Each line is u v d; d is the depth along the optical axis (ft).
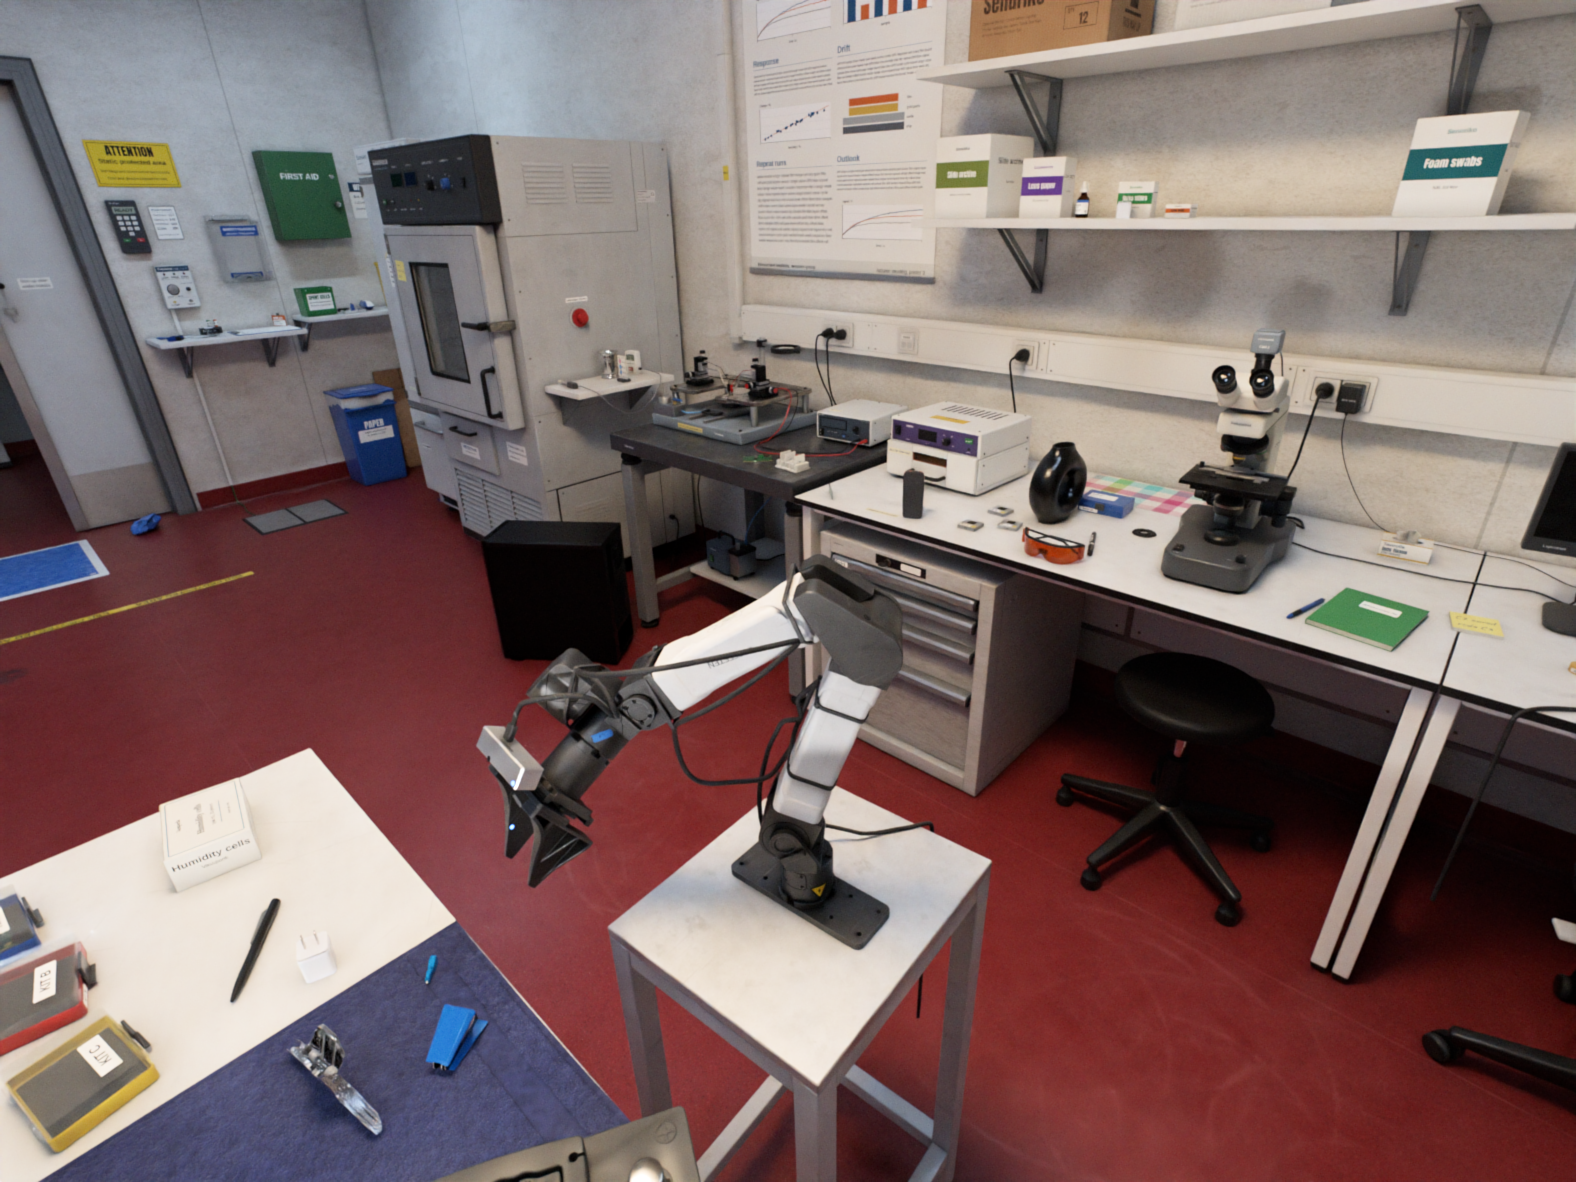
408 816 7.130
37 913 3.029
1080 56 5.875
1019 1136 4.558
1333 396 6.085
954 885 3.197
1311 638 4.829
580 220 9.595
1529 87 5.069
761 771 3.051
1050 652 7.605
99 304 13.041
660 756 7.880
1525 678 4.373
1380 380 5.882
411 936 2.946
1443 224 4.815
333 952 2.833
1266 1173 4.353
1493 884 6.162
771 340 9.997
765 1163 4.456
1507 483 5.763
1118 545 6.207
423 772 7.697
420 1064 2.479
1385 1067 4.875
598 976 5.594
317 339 15.479
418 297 10.500
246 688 9.128
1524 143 5.161
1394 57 5.446
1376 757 6.968
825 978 2.817
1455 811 6.671
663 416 9.394
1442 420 5.709
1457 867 6.327
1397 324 5.900
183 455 14.408
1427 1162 4.390
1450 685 4.327
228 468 14.977
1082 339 7.326
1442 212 4.967
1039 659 7.446
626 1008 3.214
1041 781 7.420
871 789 7.375
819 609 2.462
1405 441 6.096
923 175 8.112
